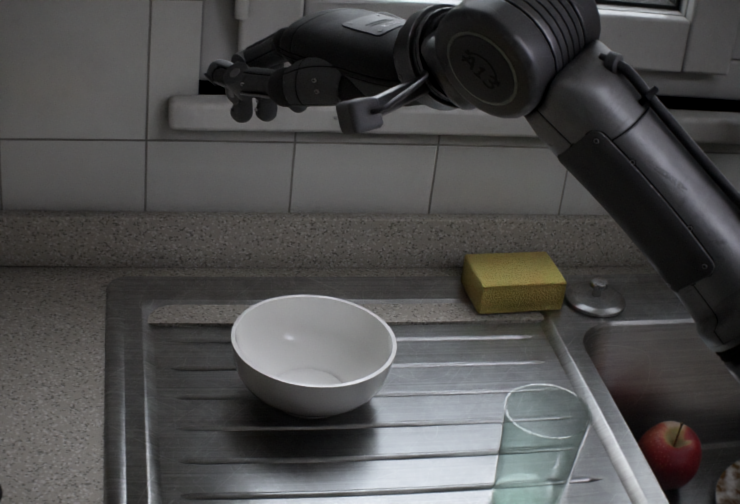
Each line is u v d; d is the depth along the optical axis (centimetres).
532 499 93.9
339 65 74.5
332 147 120.0
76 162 117.2
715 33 120.7
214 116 114.2
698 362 122.2
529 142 122.5
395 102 63.3
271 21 114.4
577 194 126.3
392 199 123.7
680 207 61.8
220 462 95.6
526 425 103.0
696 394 124.1
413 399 105.7
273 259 123.4
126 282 118.6
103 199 119.5
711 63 122.4
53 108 114.1
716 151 126.0
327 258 124.2
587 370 110.3
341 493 93.1
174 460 95.5
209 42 116.9
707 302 63.3
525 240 126.3
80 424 98.0
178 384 105.1
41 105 113.8
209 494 91.7
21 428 96.7
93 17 110.3
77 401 100.8
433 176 123.0
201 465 95.3
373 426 101.5
